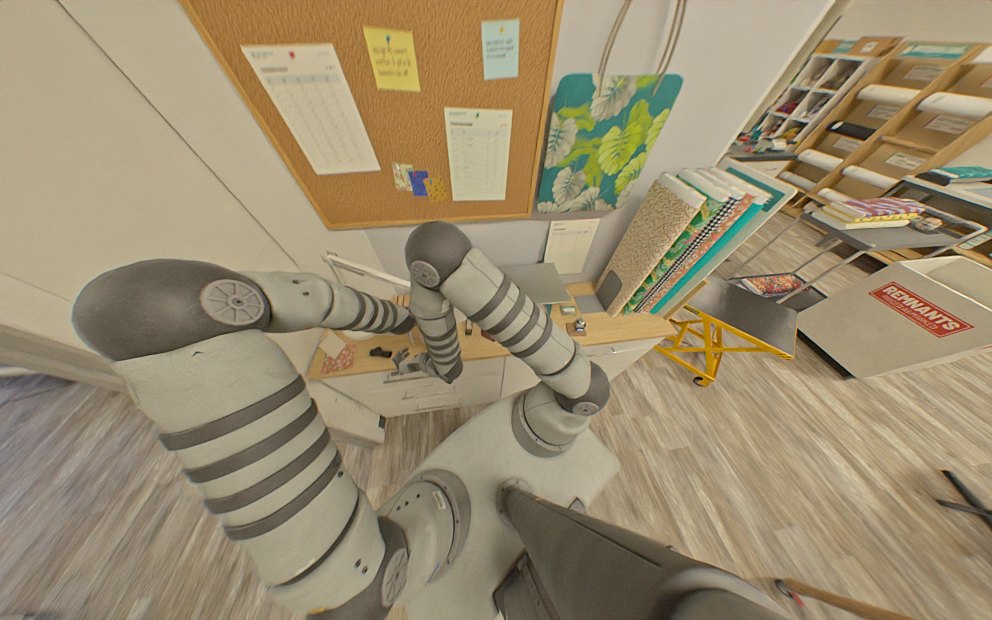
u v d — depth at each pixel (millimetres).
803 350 1969
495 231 894
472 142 637
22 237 344
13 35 354
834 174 3048
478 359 941
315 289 298
